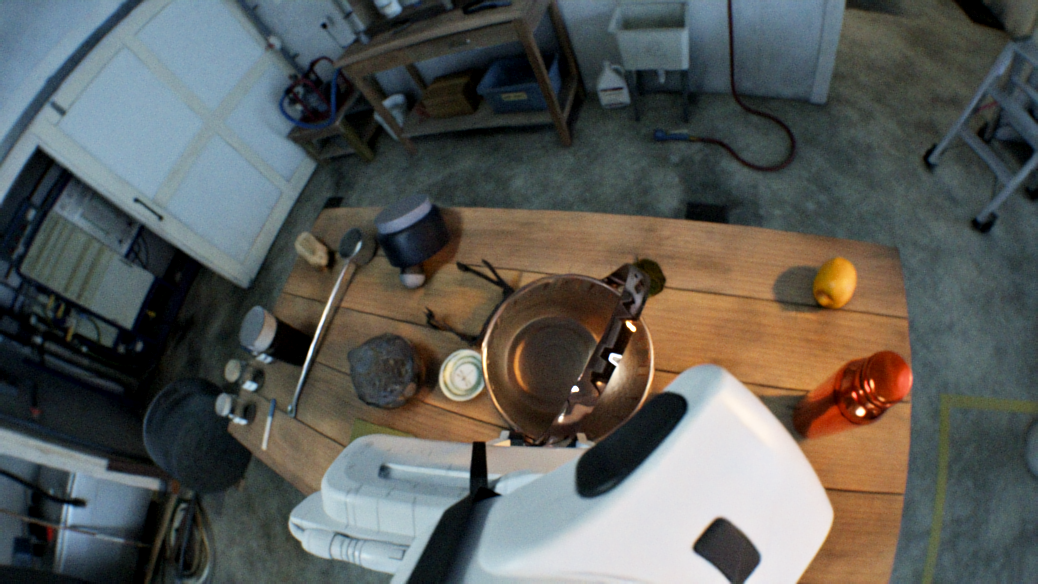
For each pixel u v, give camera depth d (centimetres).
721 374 7.9
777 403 52.4
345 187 271.8
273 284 253.2
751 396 7.8
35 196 191.5
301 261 108.1
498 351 41.7
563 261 77.4
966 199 115.2
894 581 73.9
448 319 80.3
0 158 86.3
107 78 134.7
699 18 158.3
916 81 150.7
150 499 190.8
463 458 17.8
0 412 99.3
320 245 99.5
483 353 31.0
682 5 153.1
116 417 227.8
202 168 212.7
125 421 233.9
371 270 94.8
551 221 82.7
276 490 175.0
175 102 182.0
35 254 163.9
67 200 186.2
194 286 311.0
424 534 9.5
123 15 128.1
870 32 179.3
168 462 141.4
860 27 184.2
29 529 121.1
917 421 95.1
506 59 206.6
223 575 159.1
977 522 66.9
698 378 8.5
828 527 7.3
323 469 73.9
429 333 80.3
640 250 72.8
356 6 185.7
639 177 186.9
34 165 184.6
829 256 58.6
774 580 6.7
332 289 97.1
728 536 6.6
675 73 195.3
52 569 107.4
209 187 220.7
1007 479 66.5
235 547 165.9
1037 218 91.9
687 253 69.2
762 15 141.9
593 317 42.3
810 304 56.7
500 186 214.9
